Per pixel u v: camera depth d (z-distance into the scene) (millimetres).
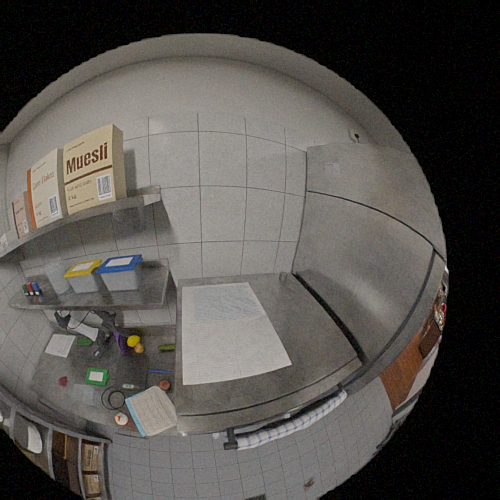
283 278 677
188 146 454
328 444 467
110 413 501
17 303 441
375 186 175
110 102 252
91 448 458
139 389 640
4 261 373
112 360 795
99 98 211
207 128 411
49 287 583
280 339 416
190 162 494
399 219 124
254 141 444
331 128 320
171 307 877
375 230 235
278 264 785
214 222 642
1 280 379
